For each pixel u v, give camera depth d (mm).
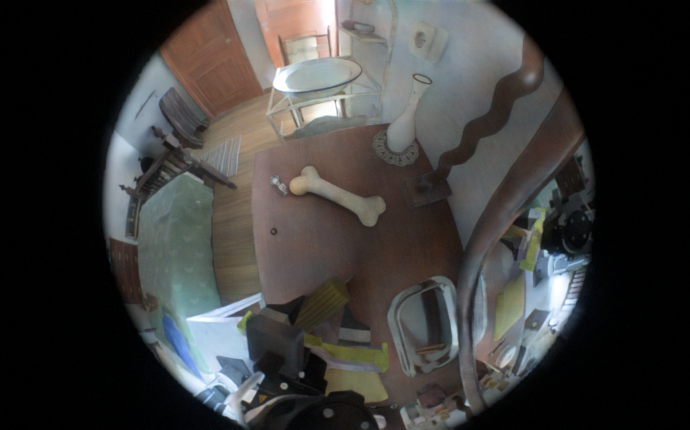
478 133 100
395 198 285
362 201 250
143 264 345
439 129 270
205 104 1264
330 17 775
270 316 135
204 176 781
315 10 645
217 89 1180
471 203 235
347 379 164
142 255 366
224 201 1099
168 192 523
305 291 232
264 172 308
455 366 155
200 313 435
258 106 1521
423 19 128
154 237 425
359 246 258
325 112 1400
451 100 203
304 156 318
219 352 207
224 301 820
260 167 313
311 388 60
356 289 234
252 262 941
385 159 312
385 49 315
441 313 207
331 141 331
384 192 289
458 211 278
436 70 197
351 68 434
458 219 282
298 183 255
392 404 126
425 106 284
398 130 255
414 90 176
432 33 120
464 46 106
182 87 775
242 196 1110
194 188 660
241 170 1195
